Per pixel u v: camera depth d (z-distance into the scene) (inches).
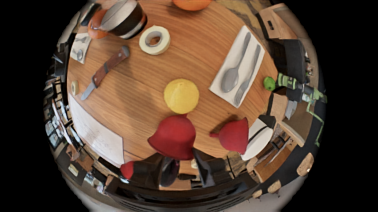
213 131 8.57
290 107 22.89
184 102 4.33
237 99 7.14
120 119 7.11
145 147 8.85
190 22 4.41
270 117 15.85
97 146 8.94
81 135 7.85
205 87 6.64
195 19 4.29
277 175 44.22
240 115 8.15
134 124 7.45
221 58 5.77
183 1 2.35
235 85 6.20
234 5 16.89
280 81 23.44
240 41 4.94
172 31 4.68
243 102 7.53
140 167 2.45
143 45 4.31
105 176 113.64
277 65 31.86
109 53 4.49
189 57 5.64
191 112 7.41
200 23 4.47
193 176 11.88
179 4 2.72
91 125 7.03
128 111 6.86
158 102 6.80
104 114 6.70
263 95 7.48
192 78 6.29
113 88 5.84
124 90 6.07
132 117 7.13
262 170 49.50
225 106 7.49
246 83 6.27
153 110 7.04
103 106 6.34
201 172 3.61
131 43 4.61
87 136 7.92
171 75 6.07
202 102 7.13
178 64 5.79
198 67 5.98
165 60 5.58
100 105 6.24
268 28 16.23
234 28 4.55
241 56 5.16
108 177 80.63
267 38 22.60
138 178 2.03
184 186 11.91
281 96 29.16
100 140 8.23
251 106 7.86
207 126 8.20
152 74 5.89
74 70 3.41
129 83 5.91
